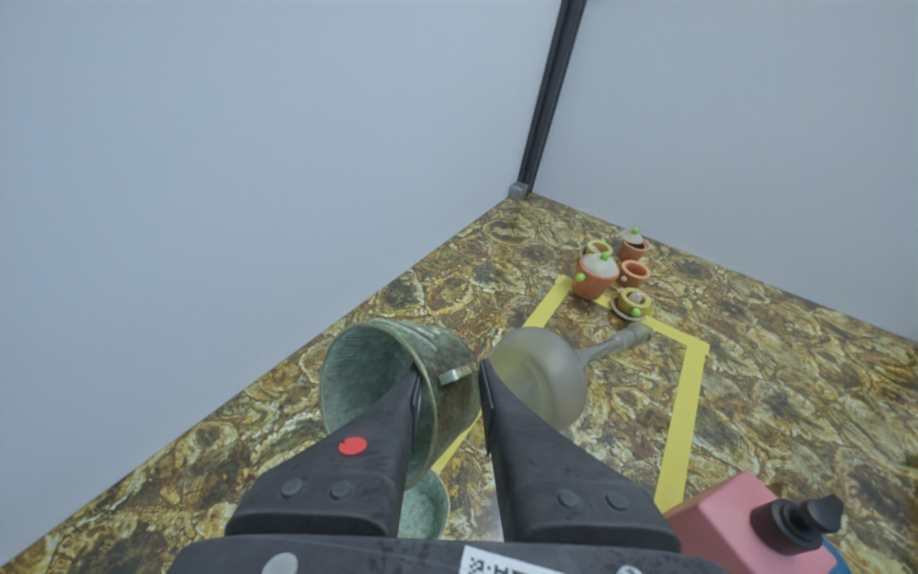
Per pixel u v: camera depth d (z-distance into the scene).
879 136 0.559
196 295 0.348
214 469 0.391
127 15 0.222
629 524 0.074
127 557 0.329
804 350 0.619
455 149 0.615
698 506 0.296
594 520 0.075
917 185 0.563
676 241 0.820
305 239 0.430
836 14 0.522
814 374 0.580
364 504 0.077
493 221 0.838
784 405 0.529
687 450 0.461
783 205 0.673
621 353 0.573
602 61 0.720
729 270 0.782
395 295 0.621
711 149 0.692
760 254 0.736
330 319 0.548
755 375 0.566
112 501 0.360
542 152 0.886
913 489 0.452
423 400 0.203
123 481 0.374
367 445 0.095
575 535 0.075
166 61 0.248
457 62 0.509
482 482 0.408
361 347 0.190
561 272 0.717
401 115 0.466
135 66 0.236
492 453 0.117
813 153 0.612
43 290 0.251
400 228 0.589
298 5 0.301
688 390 0.532
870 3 0.500
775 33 0.566
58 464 0.315
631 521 0.075
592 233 0.842
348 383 0.193
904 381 0.588
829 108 0.574
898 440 0.503
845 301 0.695
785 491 0.366
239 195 0.336
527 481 0.086
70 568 0.320
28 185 0.221
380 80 0.410
